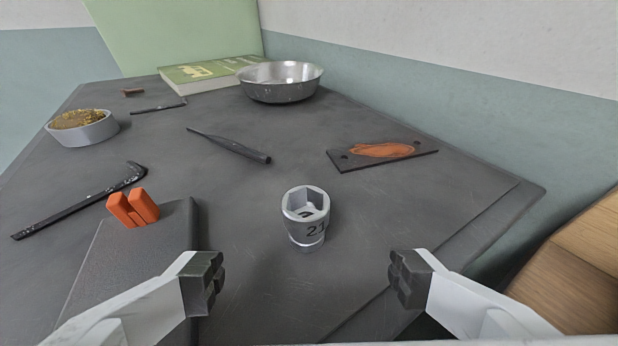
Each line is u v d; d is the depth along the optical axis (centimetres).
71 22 71.4
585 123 17.1
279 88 29.7
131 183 19.0
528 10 17.5
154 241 12.8
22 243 14.3
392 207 16.7
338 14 35.5
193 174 20.0
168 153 22.9
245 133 26.4
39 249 14.0
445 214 16.1
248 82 29.8
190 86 37.3
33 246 14.1
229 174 20.0
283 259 13.3
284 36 53.5
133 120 29.6
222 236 14.7
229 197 17.6
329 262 13.1
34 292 11.9
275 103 33.8
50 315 11.0
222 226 15.3
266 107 33.0
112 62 81.9
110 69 82.6
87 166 21.1
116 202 12.2
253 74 38.2
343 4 33.8
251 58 52.3
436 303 7.4
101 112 26.2
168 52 55.1
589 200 18.4
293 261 13.2
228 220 15.7
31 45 69.7
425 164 21.1
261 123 28.6
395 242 14.2
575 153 18.1
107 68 82.1
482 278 29.9
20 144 81.2
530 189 18.7
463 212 16.2
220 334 10.3
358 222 15.5
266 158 20.0
